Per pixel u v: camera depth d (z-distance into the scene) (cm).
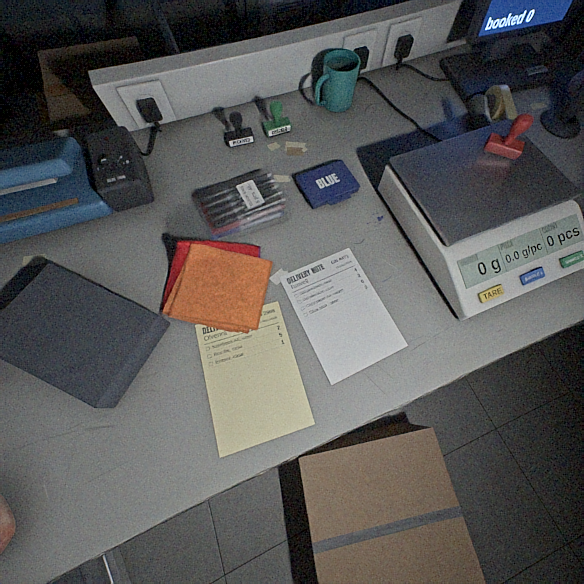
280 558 105.8
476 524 111.3
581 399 129.3
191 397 45.2
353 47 68.0
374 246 56.3
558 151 66.8
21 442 42.5
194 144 64.9
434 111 70.9
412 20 68.5
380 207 59.8
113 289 51.6
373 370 47.5
